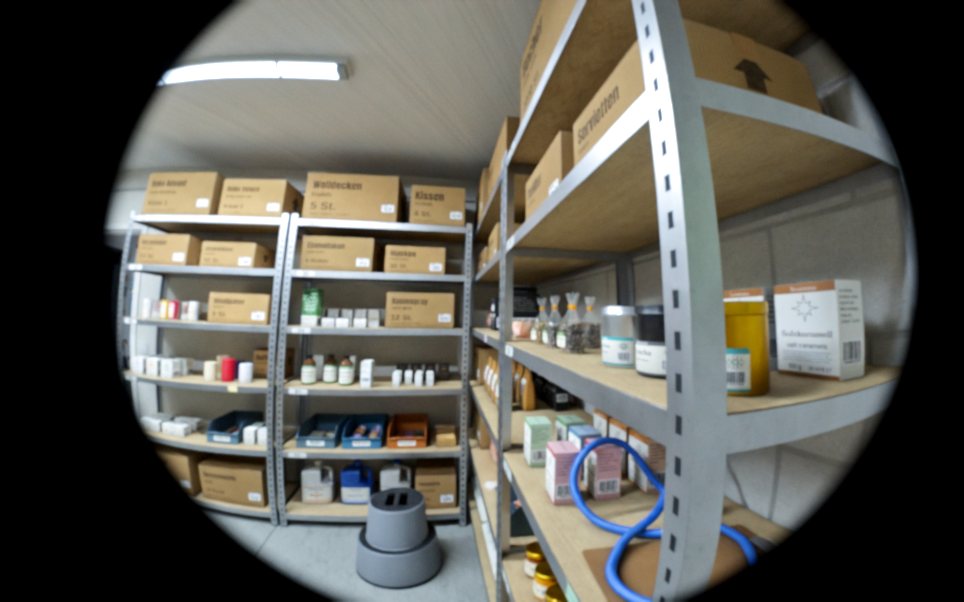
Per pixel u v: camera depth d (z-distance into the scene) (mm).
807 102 478
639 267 1206
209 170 2353
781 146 447
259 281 2322
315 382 2051
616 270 1285
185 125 1748
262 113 1723
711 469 267
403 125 1918
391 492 1635
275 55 1288
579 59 713
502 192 1259
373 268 2137
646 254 1166
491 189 1805
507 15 1154
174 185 1903
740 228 780
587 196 683
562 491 744
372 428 2261
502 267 1204
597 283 1525
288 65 1307
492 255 1865
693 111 319
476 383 2190
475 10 1130
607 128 604
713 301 291
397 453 1914
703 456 268
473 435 2254
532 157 1197
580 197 689
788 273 651
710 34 453
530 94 986
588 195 677
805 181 561
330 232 2320
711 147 467
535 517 689
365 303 2442
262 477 1785
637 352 496
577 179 553
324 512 1808
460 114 1813
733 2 519
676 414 291
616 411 398
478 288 2612
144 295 2132
